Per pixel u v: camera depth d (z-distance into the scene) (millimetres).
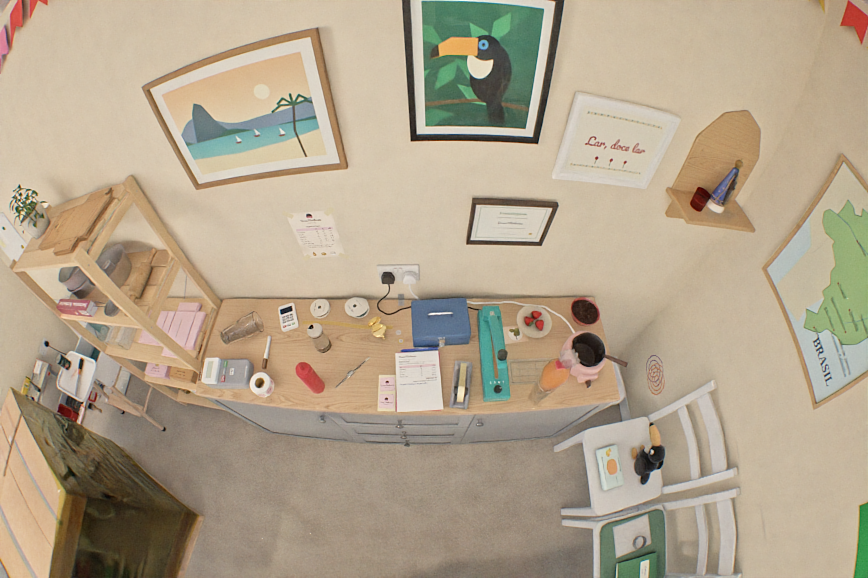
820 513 254
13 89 350
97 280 646
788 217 598
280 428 1475
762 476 584
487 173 844
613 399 1020
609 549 924
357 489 1548
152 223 887
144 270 930
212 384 1049
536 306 1243
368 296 1316
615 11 456
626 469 1142
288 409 1099
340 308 1281
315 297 1328
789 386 569
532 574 1219
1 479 424
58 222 671
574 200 900
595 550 954
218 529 1336
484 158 806
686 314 1207
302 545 1341
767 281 719
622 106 612
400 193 905
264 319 1257
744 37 380
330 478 1580
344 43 565
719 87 521
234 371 1080
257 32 519
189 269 1115
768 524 459
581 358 1090
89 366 1205
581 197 889
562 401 1035
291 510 1458
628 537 938
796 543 290
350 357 1160
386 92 665
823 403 396
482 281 1228
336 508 1481
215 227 994
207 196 884
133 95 567
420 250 1095
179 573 1065
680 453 1106
